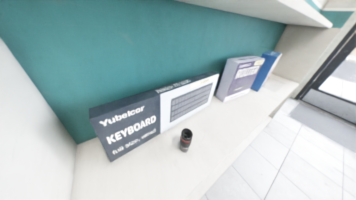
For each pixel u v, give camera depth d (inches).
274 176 29.63
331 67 51.44
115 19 9.46
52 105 9.76
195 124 16.91
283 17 15.82
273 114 41.38
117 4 9.07
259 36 26.48
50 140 8.63
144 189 10.11
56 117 10.17
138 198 9.59
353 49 45.90
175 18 12.46
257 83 26.48
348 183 29.94
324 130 45.25
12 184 5.32
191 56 16.68
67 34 8.26
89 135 13.18
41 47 7.83
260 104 22.88
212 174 24.80
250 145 36.67
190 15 13.35
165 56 14.06
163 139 14.37
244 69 19.73
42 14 7.20
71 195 9.35
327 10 48.60
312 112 54.66
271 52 26.00
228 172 29.37
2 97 5.89
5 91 6.13
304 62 31.94
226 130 16.53
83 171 10.78
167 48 13.68
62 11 7.61
